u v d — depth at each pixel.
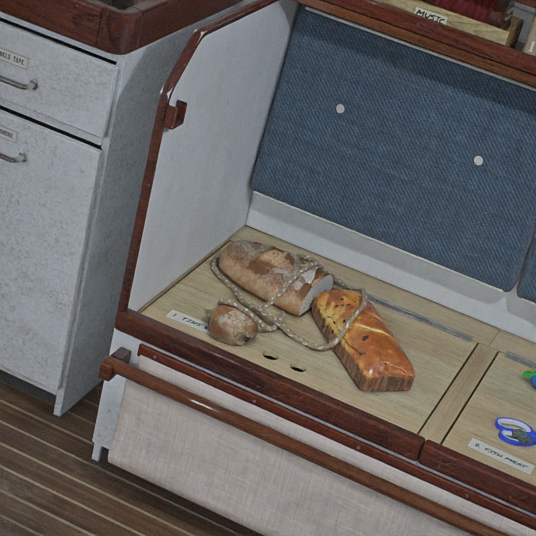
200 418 2.691
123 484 2.894
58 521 2.745
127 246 3.040
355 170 3.051
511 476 2.548
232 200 3.114
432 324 3.048
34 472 2.862
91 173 2.765
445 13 2.801
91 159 2.753
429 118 2.961
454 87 2.925
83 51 3.024
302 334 2.882
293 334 2.851
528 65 2.714
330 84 3.025
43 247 2.878
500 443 2.686
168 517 2.833
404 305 3.097
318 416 2.648
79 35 2.655
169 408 2.712
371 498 2.596
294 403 2.660
